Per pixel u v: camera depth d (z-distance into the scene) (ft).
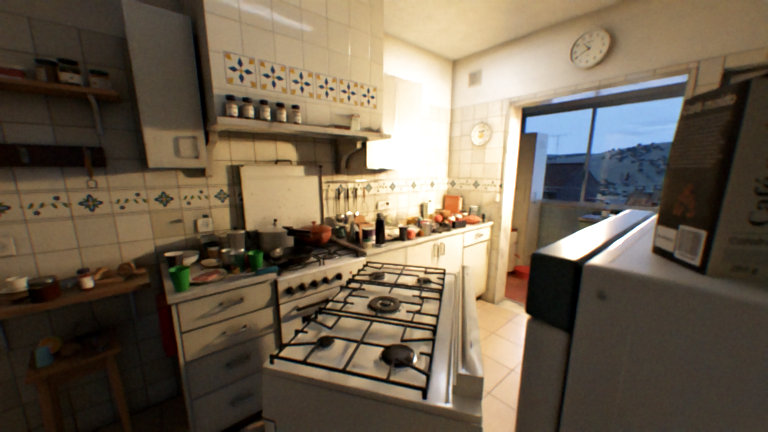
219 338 4.535
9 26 3.956
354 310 3.652
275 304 5.072
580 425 1.023
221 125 4.151
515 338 7.950
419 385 2.387
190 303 4.199
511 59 8.511
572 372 1.021
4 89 3.940
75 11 4.327
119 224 4.983
